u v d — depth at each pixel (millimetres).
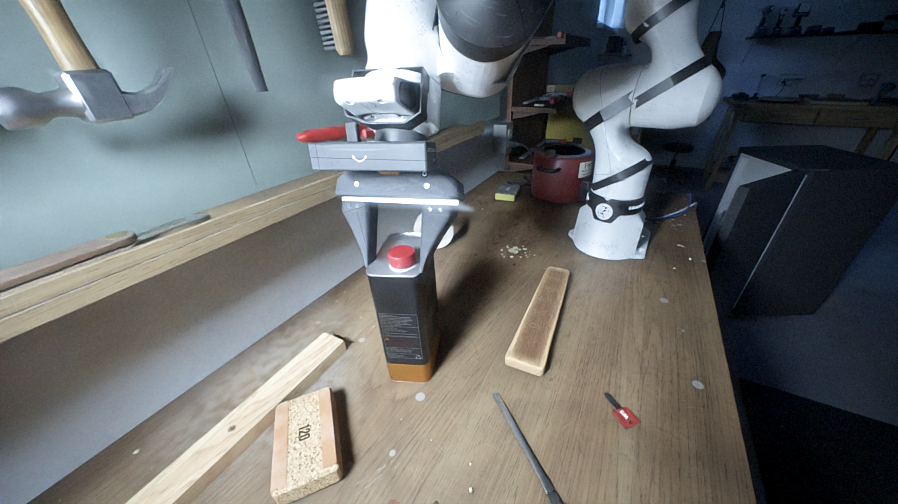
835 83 3058
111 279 293
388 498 347
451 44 305
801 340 1662
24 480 348
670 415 419
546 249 789
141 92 303
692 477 357
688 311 587
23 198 293
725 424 407
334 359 504
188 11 363
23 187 291
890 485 1096
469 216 966
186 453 371
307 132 477
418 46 334
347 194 376
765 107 2930
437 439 399
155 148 365
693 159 3855
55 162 304
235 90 421
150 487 341
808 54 3051
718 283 1513
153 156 365
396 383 470
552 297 602
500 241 829
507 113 1298
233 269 492
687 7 506
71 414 369
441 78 363
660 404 432
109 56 319
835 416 1307
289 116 493
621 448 385
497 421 417
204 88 392
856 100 2768
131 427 422
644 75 572
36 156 294
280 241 550
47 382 346
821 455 1182
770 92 3288
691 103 544
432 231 361
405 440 399
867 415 1313
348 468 373
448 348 525
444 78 368
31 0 242
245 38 371
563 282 641
